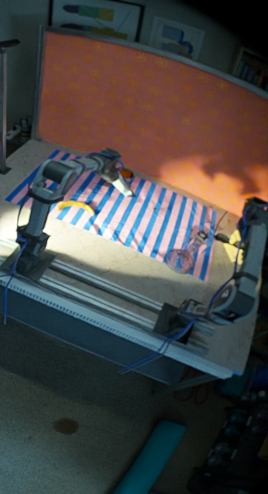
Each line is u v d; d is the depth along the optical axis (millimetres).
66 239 1204
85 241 1199
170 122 1126
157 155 1321
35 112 1439
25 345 1748
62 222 1254
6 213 1282
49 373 1649
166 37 1127
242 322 977
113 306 1006
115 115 1252
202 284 1081
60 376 1637
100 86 1149
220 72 754
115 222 1257
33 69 1838
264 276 1937
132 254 1164
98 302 1022
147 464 1222
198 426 1388
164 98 1037
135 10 1049
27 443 1415
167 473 1232
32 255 1019
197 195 1375
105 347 1505
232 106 872
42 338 1771
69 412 1513
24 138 1987
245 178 1117
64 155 1525
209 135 1062
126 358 1466
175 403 1495
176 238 1212
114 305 1008
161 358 1454
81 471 1300
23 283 1098
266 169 1002
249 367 1436
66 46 1027
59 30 943
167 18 1009
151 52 848
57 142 1578
